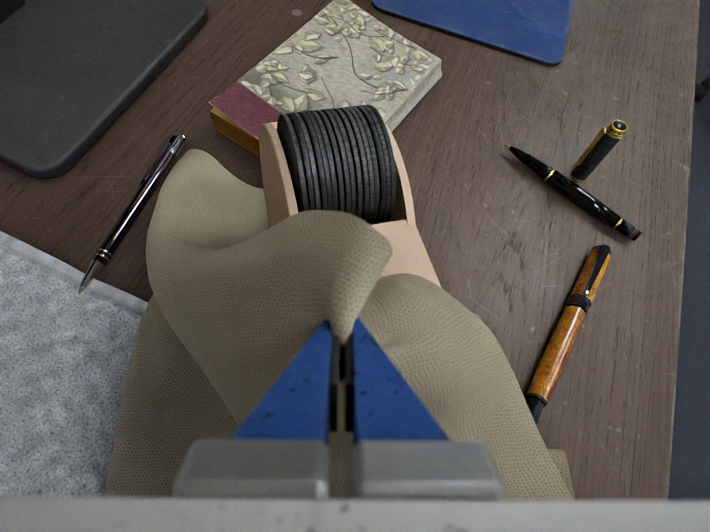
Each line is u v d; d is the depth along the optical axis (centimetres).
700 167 143.1
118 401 26.5
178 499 6.3
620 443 28.7
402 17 45.3
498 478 7.5
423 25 45.3
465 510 6.2
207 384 27.1
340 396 14.6
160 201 28.9
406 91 38.3
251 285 16.7
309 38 38.9
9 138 32.8
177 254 23.5
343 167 20.2
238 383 18.3
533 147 39.4
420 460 7.7
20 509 6.1
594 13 49.3
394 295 17.0
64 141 33.2
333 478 18.6
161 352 27.1
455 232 34.7
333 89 37.2
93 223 32.0
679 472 100.2
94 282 29.6
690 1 52.3
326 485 7.3
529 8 47.8
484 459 7.7
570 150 39.7
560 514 6.2
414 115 39.7
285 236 17.3
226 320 17.4
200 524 5.9
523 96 42.2
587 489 27.3
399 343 15.1
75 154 33.2
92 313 28.7
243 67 40.3
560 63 44.9
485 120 40.3
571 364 30.8
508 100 41.8
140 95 37.7
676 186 39.1
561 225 36.0
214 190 32.1
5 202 32.0
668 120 42.7
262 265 16.8
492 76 43.0
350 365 11.4
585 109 42.3
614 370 30.9
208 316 18.3
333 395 10.8
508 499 20.1
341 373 12.8
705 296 121.6
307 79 37.2
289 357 15.6
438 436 8.7
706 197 137.6
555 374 29.0
